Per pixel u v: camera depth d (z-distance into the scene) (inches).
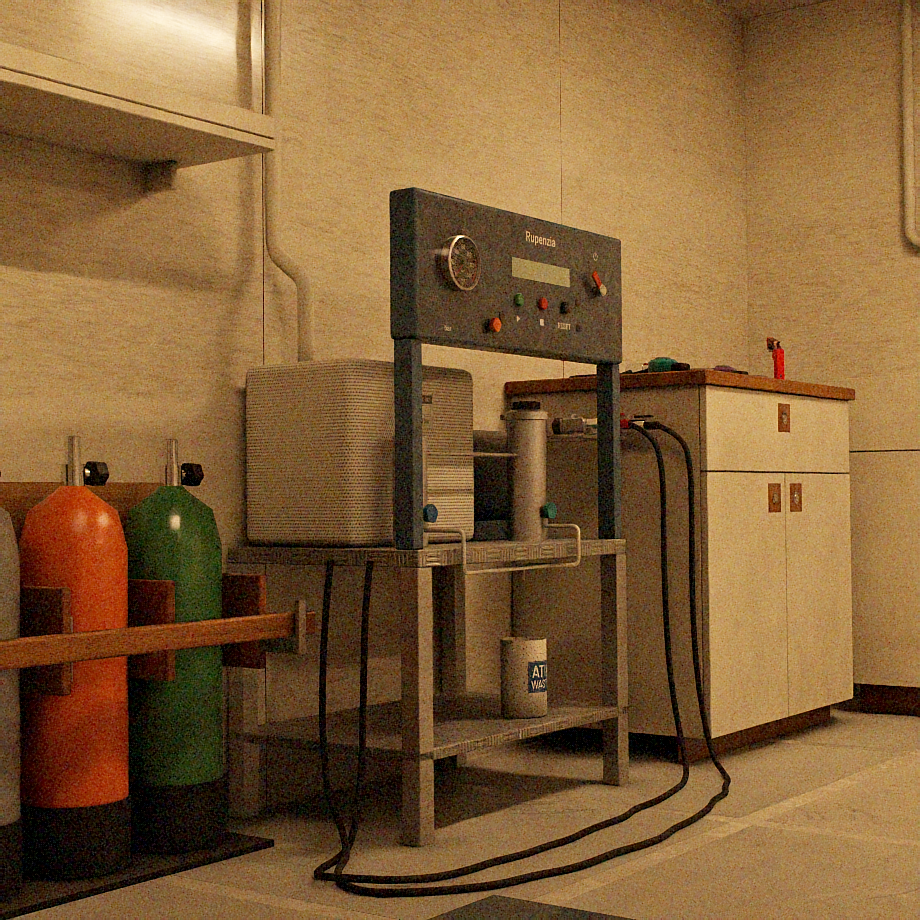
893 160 175.34
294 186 120.76
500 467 124.19
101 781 93.40
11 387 98.60
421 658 102.84
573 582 139.51
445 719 117.31
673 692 126.06
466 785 124.23
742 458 137.32
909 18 172.99
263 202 117.88
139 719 99.60
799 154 182.12
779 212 183.50
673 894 89.60
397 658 129.71
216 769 101.29
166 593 96.64
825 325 179.84
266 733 111.16
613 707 123.06
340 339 124.78
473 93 140.64
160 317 109.07
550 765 132.96
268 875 95.06
